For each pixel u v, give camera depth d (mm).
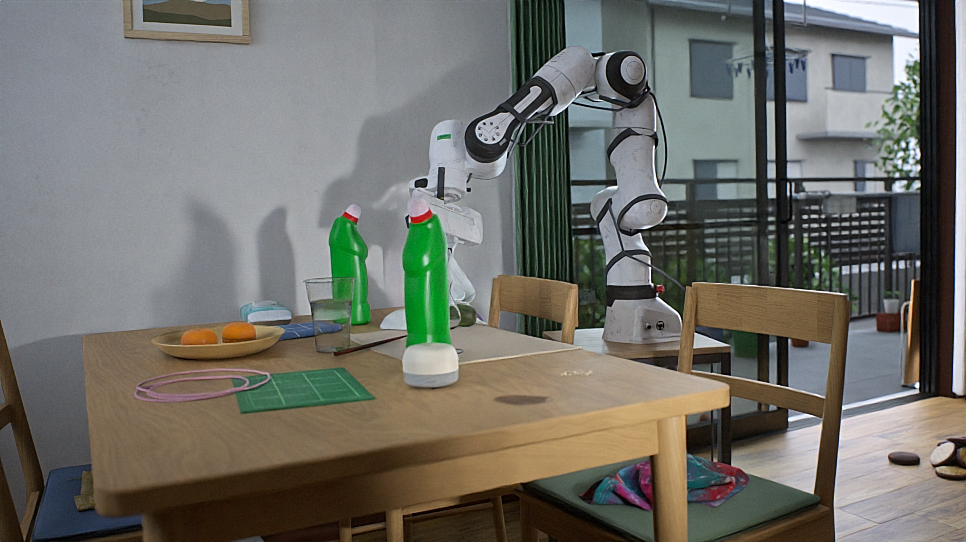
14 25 1920
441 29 2440
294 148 2252
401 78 2388
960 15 3535
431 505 1637
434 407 1037
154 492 760
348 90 2316
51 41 1960
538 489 1492
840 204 5363
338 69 2299
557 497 1445
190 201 2131
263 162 2215
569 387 1127
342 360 1389
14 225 1942
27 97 1941
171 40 2087
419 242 1302
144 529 817
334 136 2303
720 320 1696
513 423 947
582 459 1059
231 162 2175
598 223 2066
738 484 1440
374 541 2331
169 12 2070
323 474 836
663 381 1144
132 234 2068
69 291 2005
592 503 1384
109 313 2051
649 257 2022
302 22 2246
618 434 1084
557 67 1895
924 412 3493
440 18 2437
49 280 1983
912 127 8200
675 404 1050
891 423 3346
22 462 1627
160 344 1403
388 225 2391
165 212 2103
